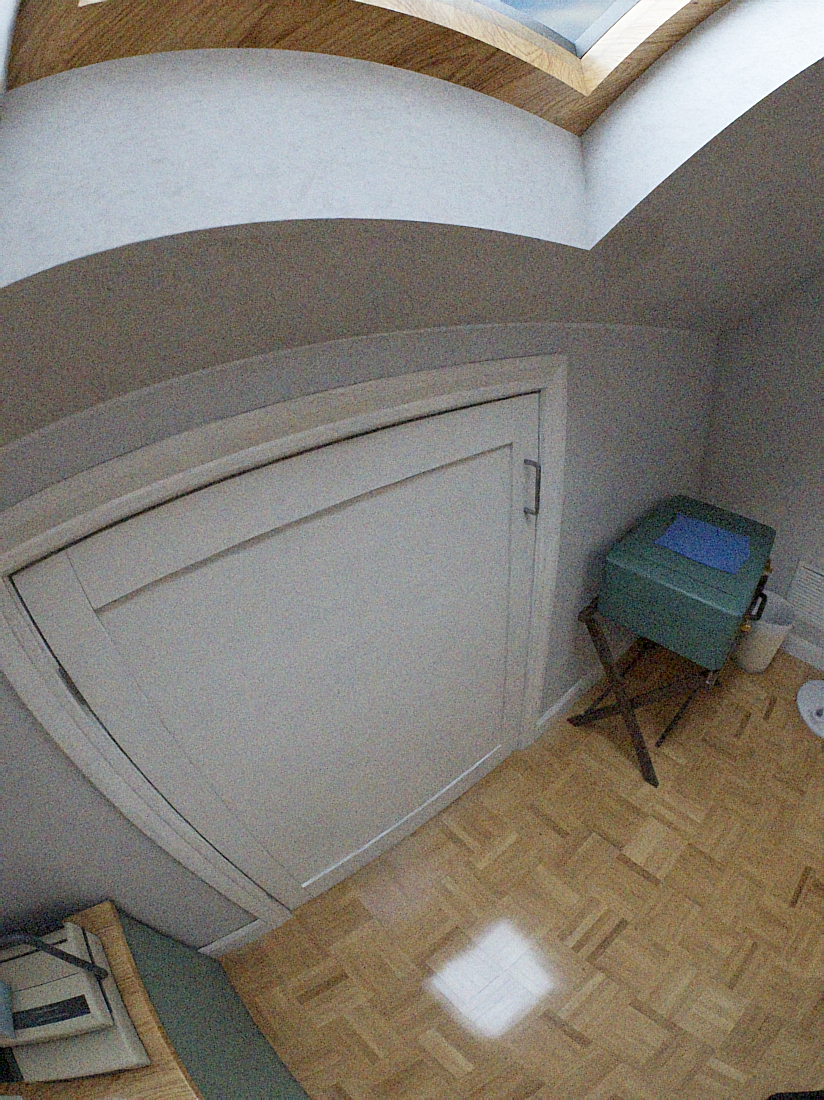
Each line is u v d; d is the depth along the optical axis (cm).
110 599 41.2
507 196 37.2
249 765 64.6
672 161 32.3
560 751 130.0
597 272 56.2
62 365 25.6
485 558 83.7
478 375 61.7
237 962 75.2
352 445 55.2
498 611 93.7
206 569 49.1
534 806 114.6
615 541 119.3
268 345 41.7
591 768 122.8
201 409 40.8
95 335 25.6
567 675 133.4
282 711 65.2
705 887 81.8
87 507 35.4
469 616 87.5
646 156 34.2
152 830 52.3
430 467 65.2
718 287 79.1
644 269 59.7
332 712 72.6
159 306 27.6
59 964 29.7
